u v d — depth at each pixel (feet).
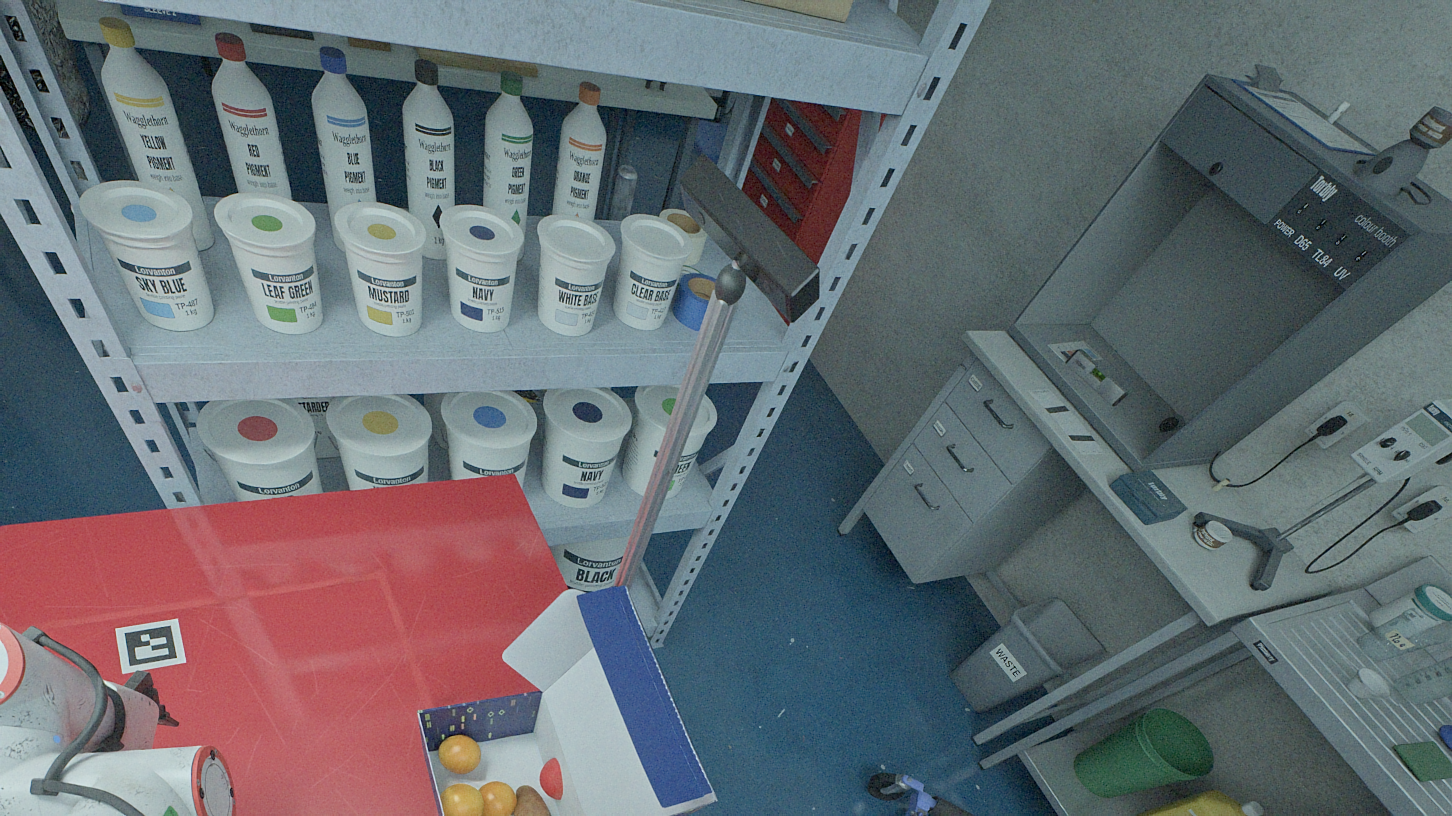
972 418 6.463
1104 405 5.867
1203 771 5.979
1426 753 4.444
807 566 8.145
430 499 3.730
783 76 2.645
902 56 2.723
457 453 4.160
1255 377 4.826
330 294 3.282
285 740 2.911
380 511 3.612
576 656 2.609
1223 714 6.443
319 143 3.057
